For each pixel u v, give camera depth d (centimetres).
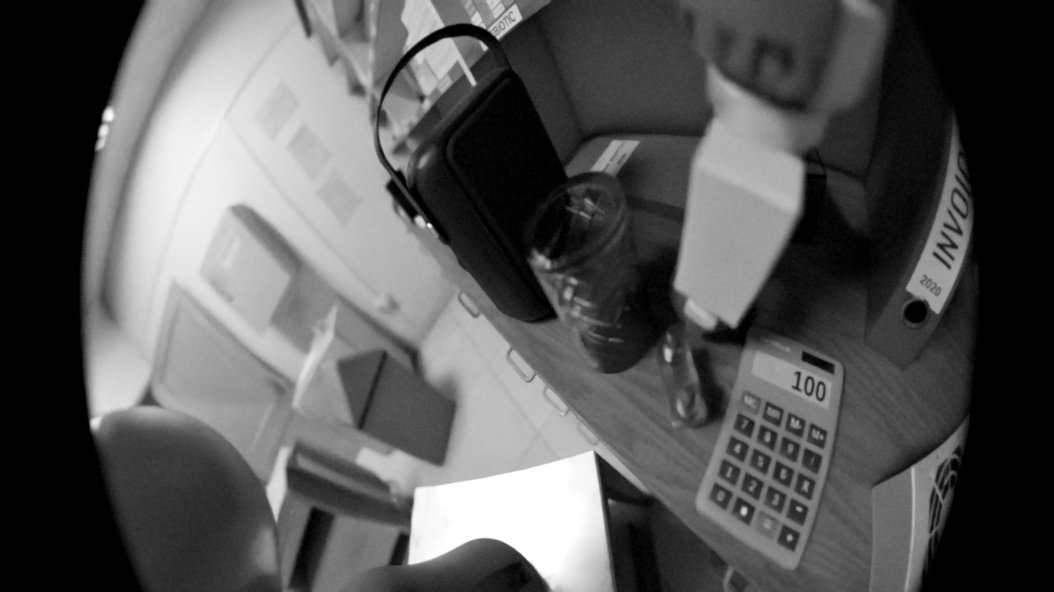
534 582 24.7
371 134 156.9
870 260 12.1
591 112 50.7
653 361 24.4
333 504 86.3
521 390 141.5
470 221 25.1
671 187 31.5
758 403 15.4
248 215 108.9
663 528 73.9
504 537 30.9
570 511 28.6
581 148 55.7
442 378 186.0
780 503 11.3
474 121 22.5
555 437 116.6
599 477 29.7
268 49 88.8
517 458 121.3
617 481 39.3
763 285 20.5
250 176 108.0
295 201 134.9
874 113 9.8
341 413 106.4
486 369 165.0
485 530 32.7
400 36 67.7
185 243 79.7
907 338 6.3
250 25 72.8
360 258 177.3
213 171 86.6
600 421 24.5
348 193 158.6
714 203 9.1
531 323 36.8
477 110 22.7
